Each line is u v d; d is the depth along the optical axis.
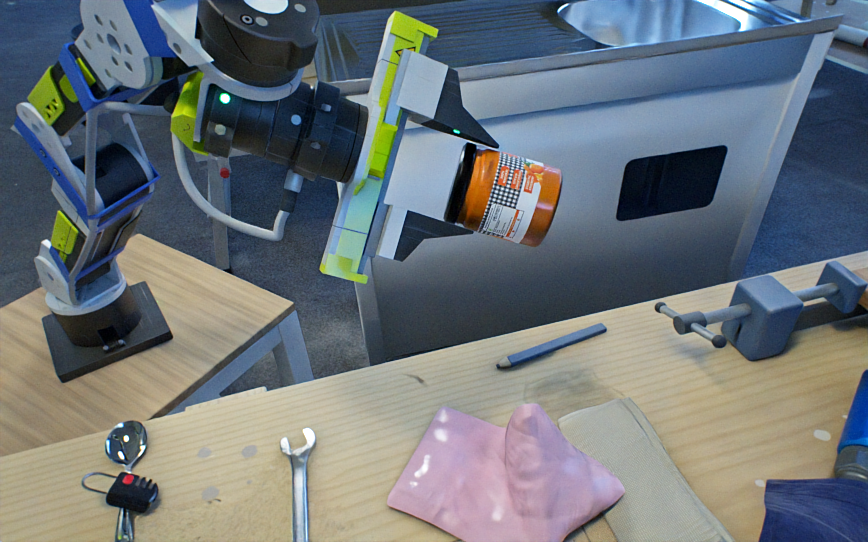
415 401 0.665
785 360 0.695
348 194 0.420
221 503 0.580
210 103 0.370
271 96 0.359
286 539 0.549
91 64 0.422
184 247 2.208
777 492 0.542
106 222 0.585
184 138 0.400
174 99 0.402
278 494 0.584
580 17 1.505
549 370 0.694
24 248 2.234
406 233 0.430
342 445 0.624
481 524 0.550
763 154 1.370
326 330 1.841
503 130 1.182
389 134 0.401
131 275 0.989
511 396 0.666
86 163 0.479
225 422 0.653
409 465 0.593
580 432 0.610
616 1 1.503
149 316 0.887
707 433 0.622
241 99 0.369
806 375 0.677
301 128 0.388
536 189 0.443
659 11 1.520
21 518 0.580
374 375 0.697
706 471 0.588
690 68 1.184
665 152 1.304
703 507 0.533
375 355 1.472
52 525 0.572
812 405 0.646
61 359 0.825
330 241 0.426
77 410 0.775
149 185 0.601
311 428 0.643
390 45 0.416
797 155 2.571
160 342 0.862
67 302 0.795
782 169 2.488
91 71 0.423
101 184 0.562
